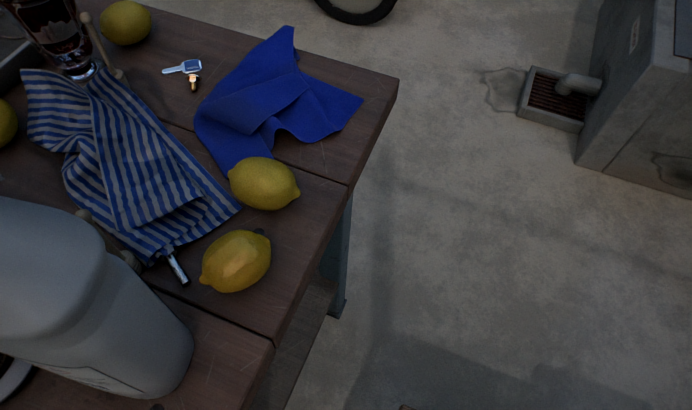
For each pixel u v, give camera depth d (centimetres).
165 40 62.5
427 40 184.7
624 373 116.4
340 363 116.7
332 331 121.1
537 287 128.6
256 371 39.6
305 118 54.2
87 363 26.6
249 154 51.8
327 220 47.7
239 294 43.2
